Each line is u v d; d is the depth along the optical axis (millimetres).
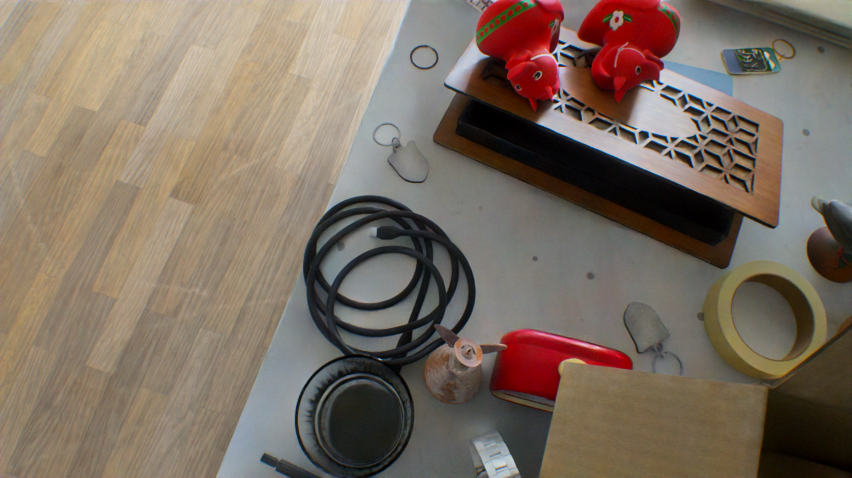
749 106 562
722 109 553
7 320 1237
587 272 538
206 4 1533
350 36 1513
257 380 496
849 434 361
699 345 519
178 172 1368
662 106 538
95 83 1442
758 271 517
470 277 524
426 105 593
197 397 1199
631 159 489
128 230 1315
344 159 1394
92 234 1309
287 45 1498
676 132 519
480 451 422
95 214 1326
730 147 520
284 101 1442
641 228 548
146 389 1200
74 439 1161
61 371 1205
